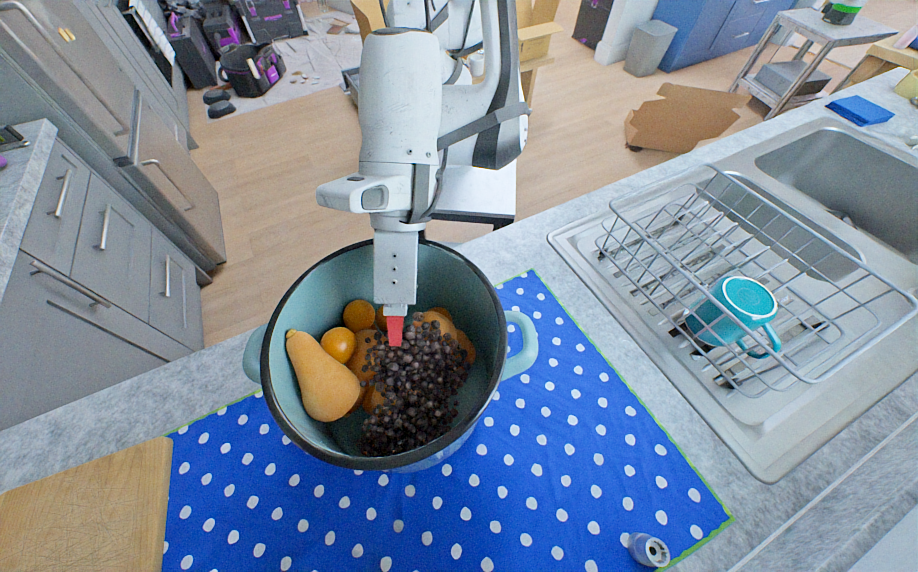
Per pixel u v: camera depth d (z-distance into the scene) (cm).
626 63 290.2
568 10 377.9
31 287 79.5
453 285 50.6
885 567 31.1
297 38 352.9
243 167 231.4
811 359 52.6
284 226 198.4
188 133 236.0
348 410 41.9
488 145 39.0
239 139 250.7
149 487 45.3
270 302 168.7
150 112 158.8
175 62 274.8
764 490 44.9
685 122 206.4
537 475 46.5
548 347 57.1
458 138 39.3
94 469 46.7
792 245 76.4
